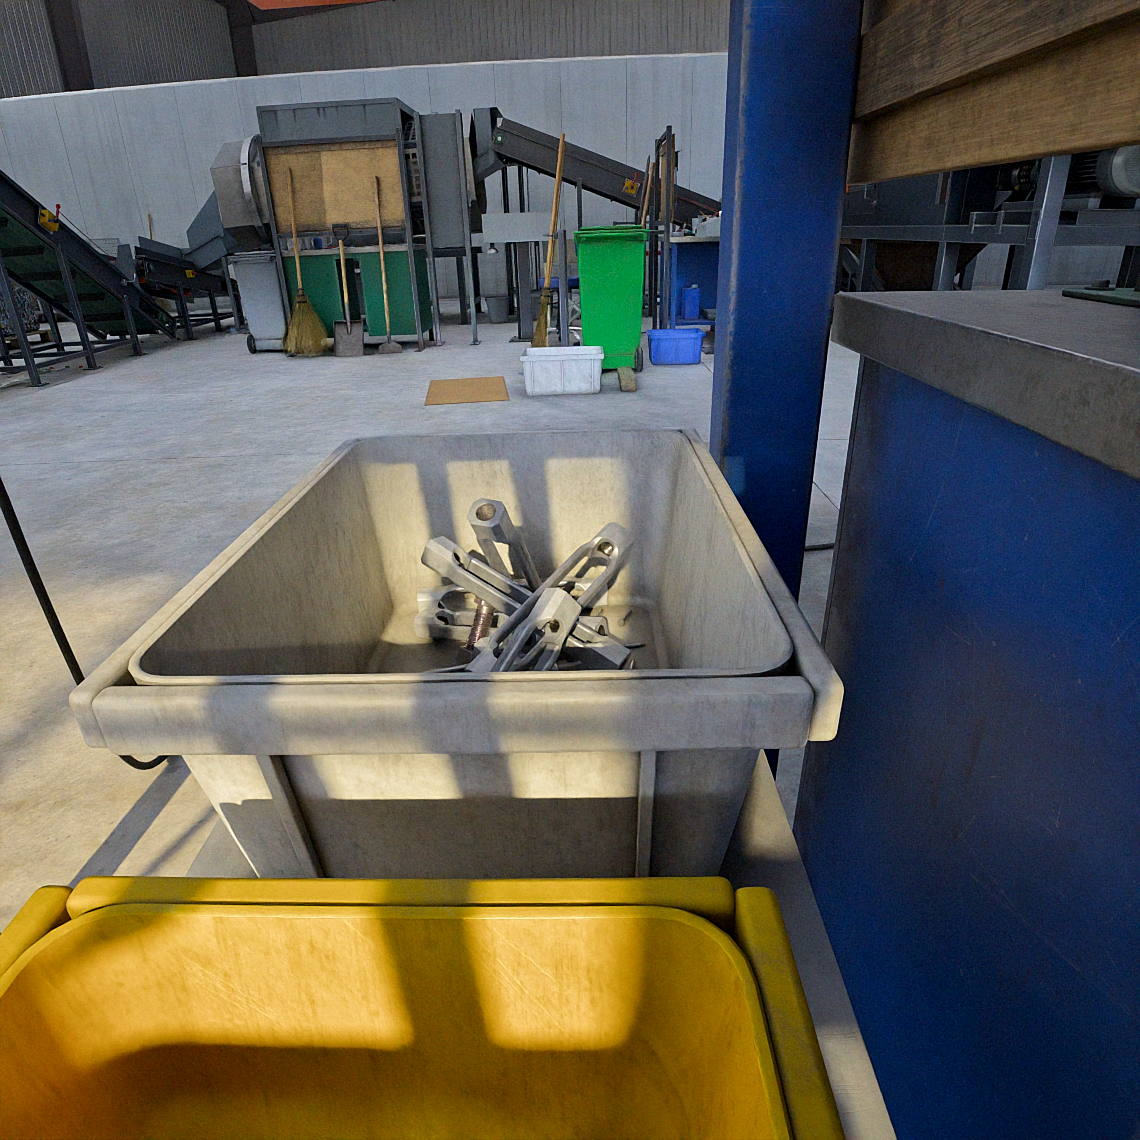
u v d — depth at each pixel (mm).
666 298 5874
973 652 429
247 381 5243
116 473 3216
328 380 5134
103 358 6795
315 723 262
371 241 7603
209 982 206
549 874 330
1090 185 3706
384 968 203
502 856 323
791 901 349
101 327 7245
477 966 201
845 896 655
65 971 194
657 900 200
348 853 324
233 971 205
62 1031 192
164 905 201
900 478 526
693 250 6202
